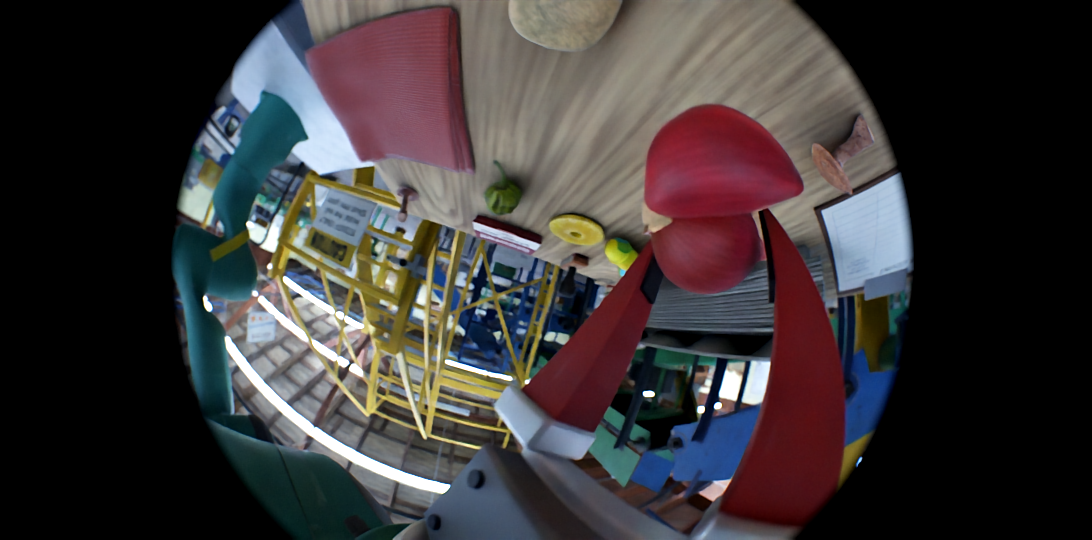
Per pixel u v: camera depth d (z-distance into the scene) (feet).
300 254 1.469
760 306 0.450
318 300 14.436
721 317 0.604
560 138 0.437
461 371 8.598
